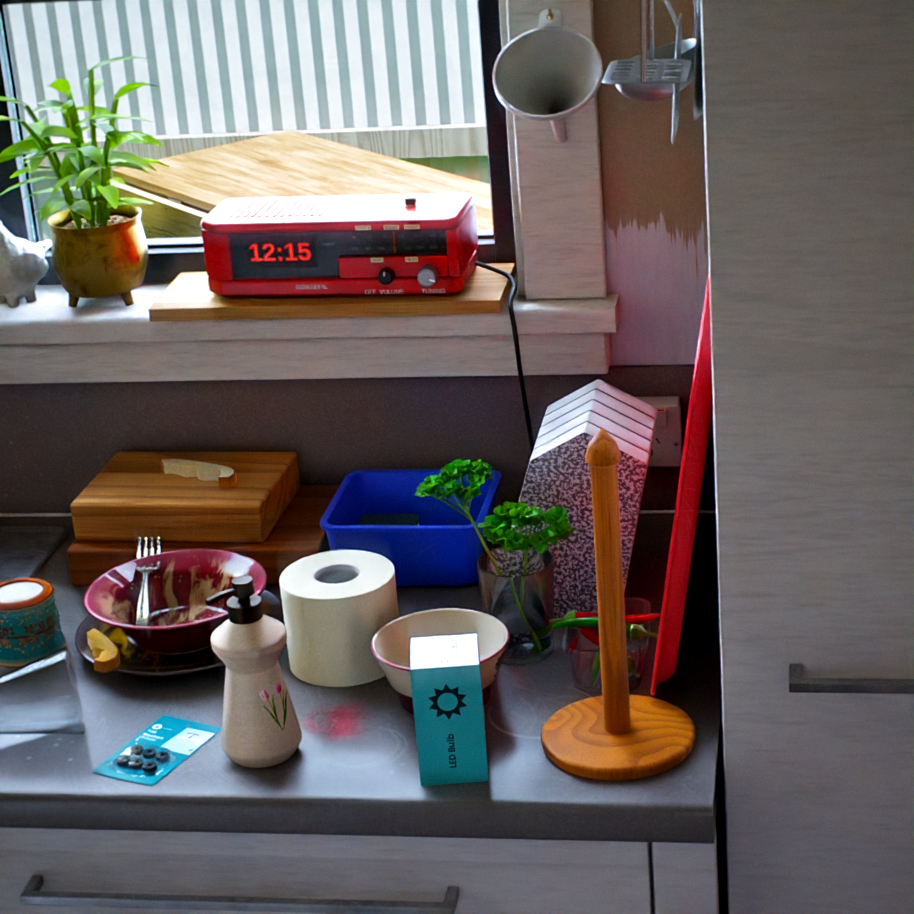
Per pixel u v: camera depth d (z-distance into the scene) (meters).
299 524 2.277
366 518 2.301
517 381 2.312
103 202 2.322
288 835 1.872
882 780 1.801
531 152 2.204
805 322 1.655
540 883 1.849
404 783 1.839
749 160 1.612
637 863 1.825
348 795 1.828
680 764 1.834
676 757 1.828
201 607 2.167
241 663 1.842
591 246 2.233
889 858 1.829
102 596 2.117
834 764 1.802
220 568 2.166
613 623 1.821
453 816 1.807
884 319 1.643
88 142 2.375
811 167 1.606
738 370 1.679
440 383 2.328
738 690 1.789
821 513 1.715
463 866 1.855
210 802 1.843
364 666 2.011
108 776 1.889
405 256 2.241
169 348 2.333
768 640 1.767
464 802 1.805
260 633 1.843
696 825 1.772
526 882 1.851
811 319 1.653
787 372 1.673
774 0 1.563
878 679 1.733
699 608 2.115
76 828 1.877
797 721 1.792
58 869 1.927
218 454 2.367
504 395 2.321
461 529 2.160
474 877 1.858
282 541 2.238
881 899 1.846
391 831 1.823
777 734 1.800
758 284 1.649
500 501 2.372
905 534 1.710
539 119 2.062
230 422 2.388
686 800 1.778
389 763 1.874
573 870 1.838
